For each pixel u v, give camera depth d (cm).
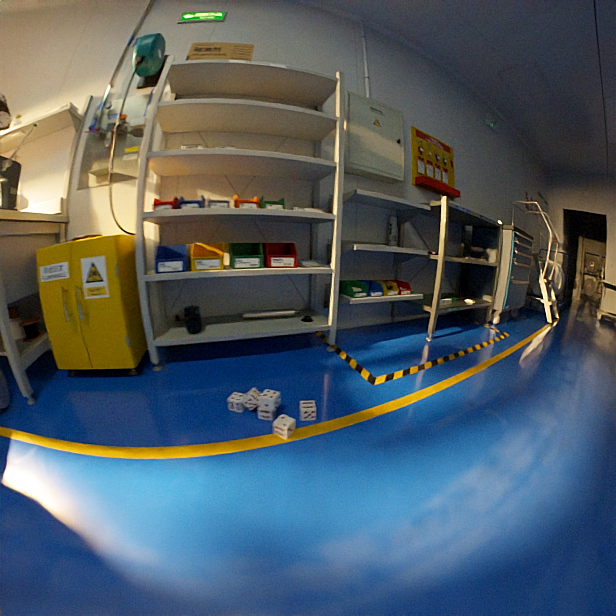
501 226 156.9
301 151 127.0
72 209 81.4
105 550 15.5
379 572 24.6
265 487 48.4
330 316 126.4
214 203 92.1
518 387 84.9
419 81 138.9
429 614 11.1
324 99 111.0
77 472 31.8
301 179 131.0
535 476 36.1
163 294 117.6
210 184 113.8
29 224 47.3
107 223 95.2
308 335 153.2
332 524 38.6
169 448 55.2
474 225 181.4
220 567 24.1
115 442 50.1
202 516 36.5
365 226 157.3
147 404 72.6
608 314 177.9
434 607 12.3
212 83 83.9
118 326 78.5
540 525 19.6
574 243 463.0
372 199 133.3
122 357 81.7
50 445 33.5
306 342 142.1
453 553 24.6
